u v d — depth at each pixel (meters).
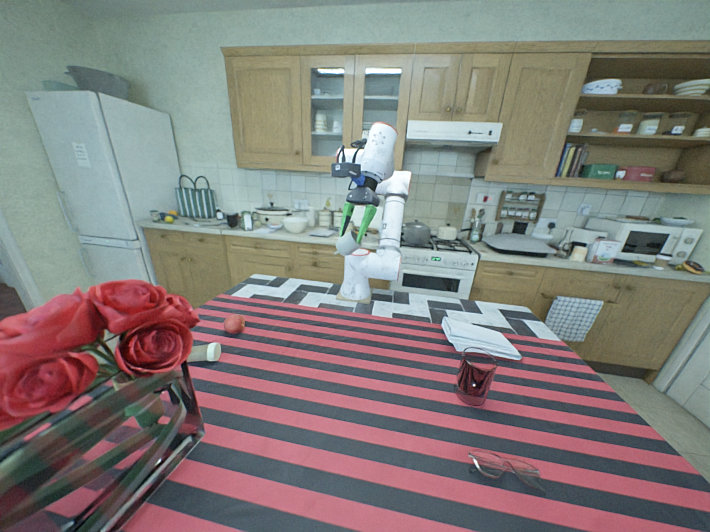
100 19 2.006
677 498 0.417
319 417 0.527
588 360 1.802
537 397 0.613
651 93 1.442
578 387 0.653
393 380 0.640
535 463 0.461
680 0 1.435
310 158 1.813
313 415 0.531
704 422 1.434
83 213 1.941
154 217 1.949
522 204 1.961
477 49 1.427
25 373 0.242
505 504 0.397
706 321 1.465
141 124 1.929
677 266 1.498
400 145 1.682
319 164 1.818
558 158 1.571
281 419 0.517
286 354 0.711
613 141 1.611
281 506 0.378
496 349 0.735
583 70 1.386
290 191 2.249
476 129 1.470
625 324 1.606
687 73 1.465
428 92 1.549
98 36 2.056
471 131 1.465
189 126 2.198
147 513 0.360
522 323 0.961
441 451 0.473
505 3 1.571
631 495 0.418
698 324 1.501
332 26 1.766
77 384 0.256
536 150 1.561
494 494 0.410
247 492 0.393
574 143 1.753
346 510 0.379
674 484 0.438
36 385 0.242
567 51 1.368
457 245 1.734
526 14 1.572
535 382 0.662
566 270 1.548
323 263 1.821
